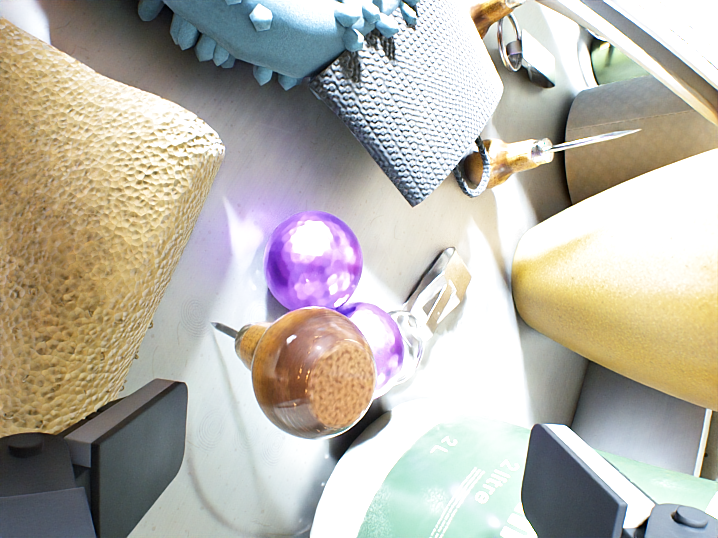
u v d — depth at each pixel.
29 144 0.120
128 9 0.158
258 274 0.188
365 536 0.164
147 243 0.128
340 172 0.215
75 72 0.127
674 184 0.200
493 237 0.286
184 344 0.169
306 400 0.085
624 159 0.298
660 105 0.279
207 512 0.172
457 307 0.264
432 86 0.190
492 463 0.158
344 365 0.089
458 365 0.263
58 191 0.119
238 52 0.150
